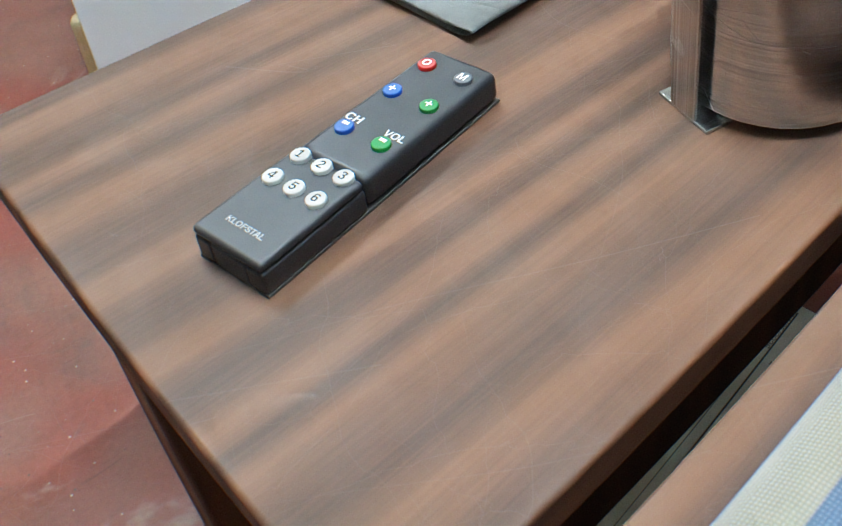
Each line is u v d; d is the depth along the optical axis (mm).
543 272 431
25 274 952
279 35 589
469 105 509
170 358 385
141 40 1049
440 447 355
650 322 407
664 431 478
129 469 773
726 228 455
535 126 518
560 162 494
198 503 683
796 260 442
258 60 566
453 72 523
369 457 351
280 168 455
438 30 595
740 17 475
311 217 428
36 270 957
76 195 465
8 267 958
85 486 757
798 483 249
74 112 521
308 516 330
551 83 551
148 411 625
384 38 587
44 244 437
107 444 792
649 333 402
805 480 249
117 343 392
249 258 407
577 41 587
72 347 877
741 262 437
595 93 543
